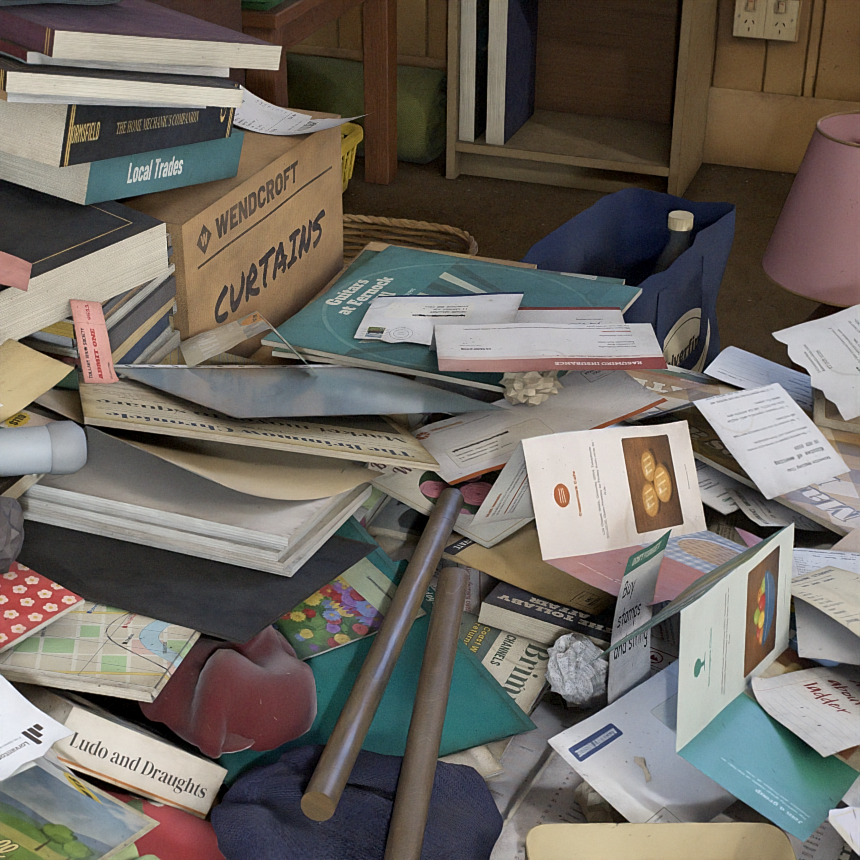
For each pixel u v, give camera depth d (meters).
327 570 1.232
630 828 1.042
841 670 1.224
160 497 1.242
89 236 1.429
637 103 3.195
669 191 2.987
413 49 3.325
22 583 1.090
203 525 1.209
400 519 1.447
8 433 1.194
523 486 1.345
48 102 1.330
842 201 2.039
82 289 1.407
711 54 3.097
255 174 1.709
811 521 1.483
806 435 1.566
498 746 1.166
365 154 3.077
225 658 1.084
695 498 1.418
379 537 1.427
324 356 1.651
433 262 1.882
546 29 3.187
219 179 1.672
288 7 2.484
